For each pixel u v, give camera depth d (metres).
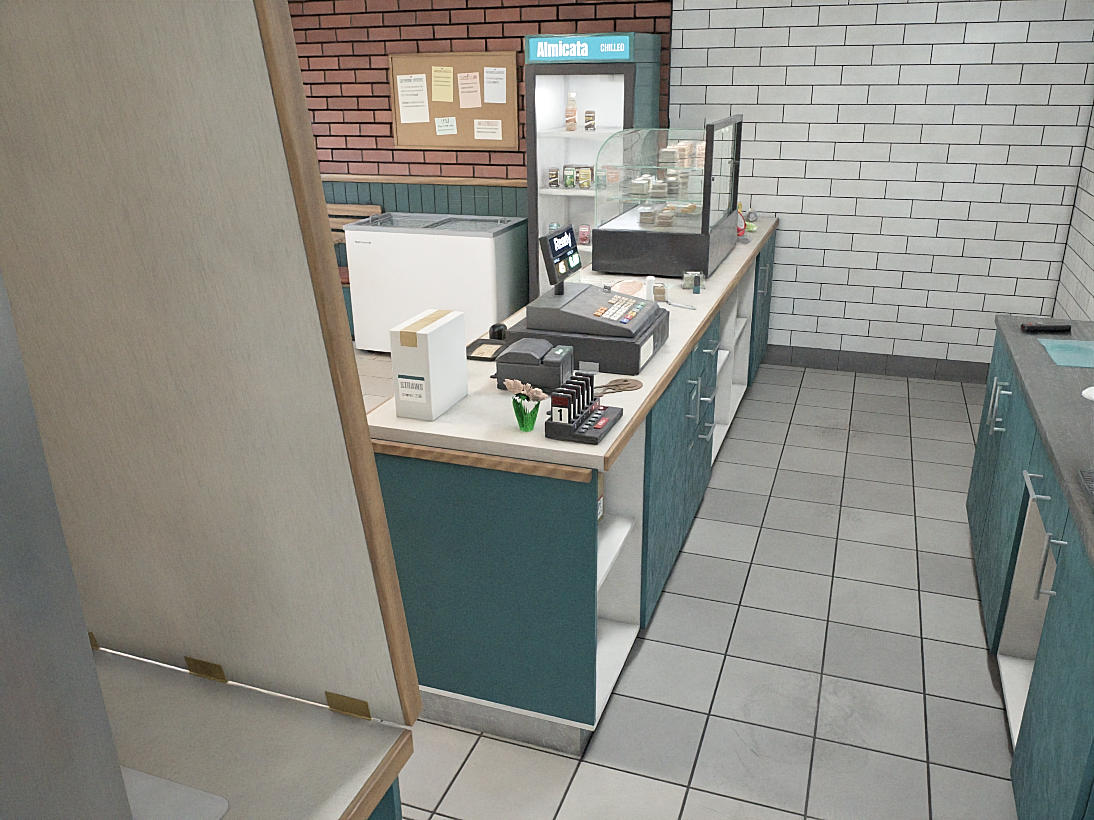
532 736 2.486
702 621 3.040
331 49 5.934
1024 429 2.569
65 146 0.934
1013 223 4.905
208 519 1.161
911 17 4.733
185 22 0.814
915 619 3.031
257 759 1.186
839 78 4.954
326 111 6.105
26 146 0.953
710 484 4.032
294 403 1.005
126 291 1.008
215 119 0.855
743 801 2.294
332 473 1.040
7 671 0.604
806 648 2.890
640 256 3.825
